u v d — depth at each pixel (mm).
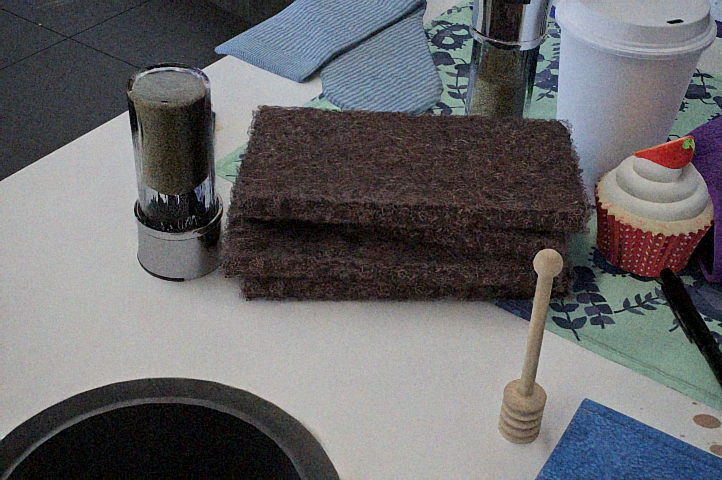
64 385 517
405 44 805
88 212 630
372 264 551
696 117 742
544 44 824
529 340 465
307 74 763
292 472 486
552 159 572
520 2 620
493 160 568
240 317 561
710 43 582
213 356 536
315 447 487
